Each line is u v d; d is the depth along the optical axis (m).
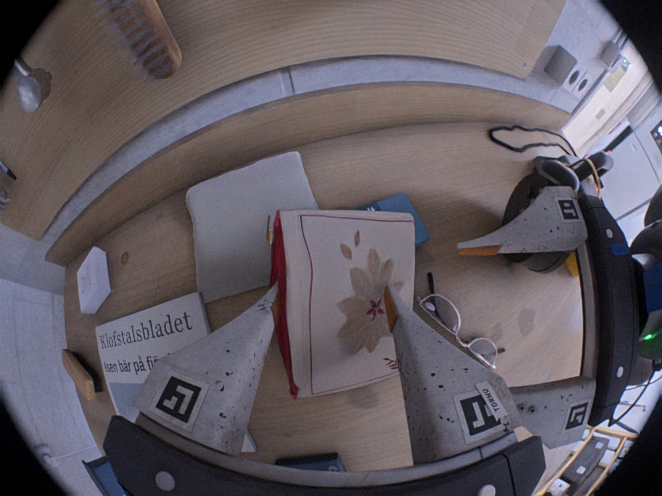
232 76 0.135
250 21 0.090
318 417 0.152
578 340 0.137
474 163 0.233
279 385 0.164
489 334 0.166
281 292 0.098
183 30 0.072
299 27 0.108
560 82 0.120
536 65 0.135
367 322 0.116
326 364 0.104
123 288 0.197
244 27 0.094
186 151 0.184
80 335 0.169
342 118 0.220
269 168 0.214
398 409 0.151
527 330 0.160
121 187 0.173
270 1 0.078
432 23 0.109
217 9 0.069
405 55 0.161
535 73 0.152
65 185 0.109
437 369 0.058
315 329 0.098
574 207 0.062
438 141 0.245
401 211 0.187
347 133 0.247
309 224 0.117
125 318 0.175
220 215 0.209
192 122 0.172
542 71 0.142
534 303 0.169
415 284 0.189
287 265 0.103
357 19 0.108
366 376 0.131
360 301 0.113
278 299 0.099
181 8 0.053
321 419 0.151
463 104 0.220
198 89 0.131
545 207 0.075
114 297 0.193
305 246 0.112
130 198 0.198
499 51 0.126
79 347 0.161
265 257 0.194
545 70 0.135
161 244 0.214
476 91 0.195
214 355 0.060
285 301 0.096
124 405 0.133
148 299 0.192
